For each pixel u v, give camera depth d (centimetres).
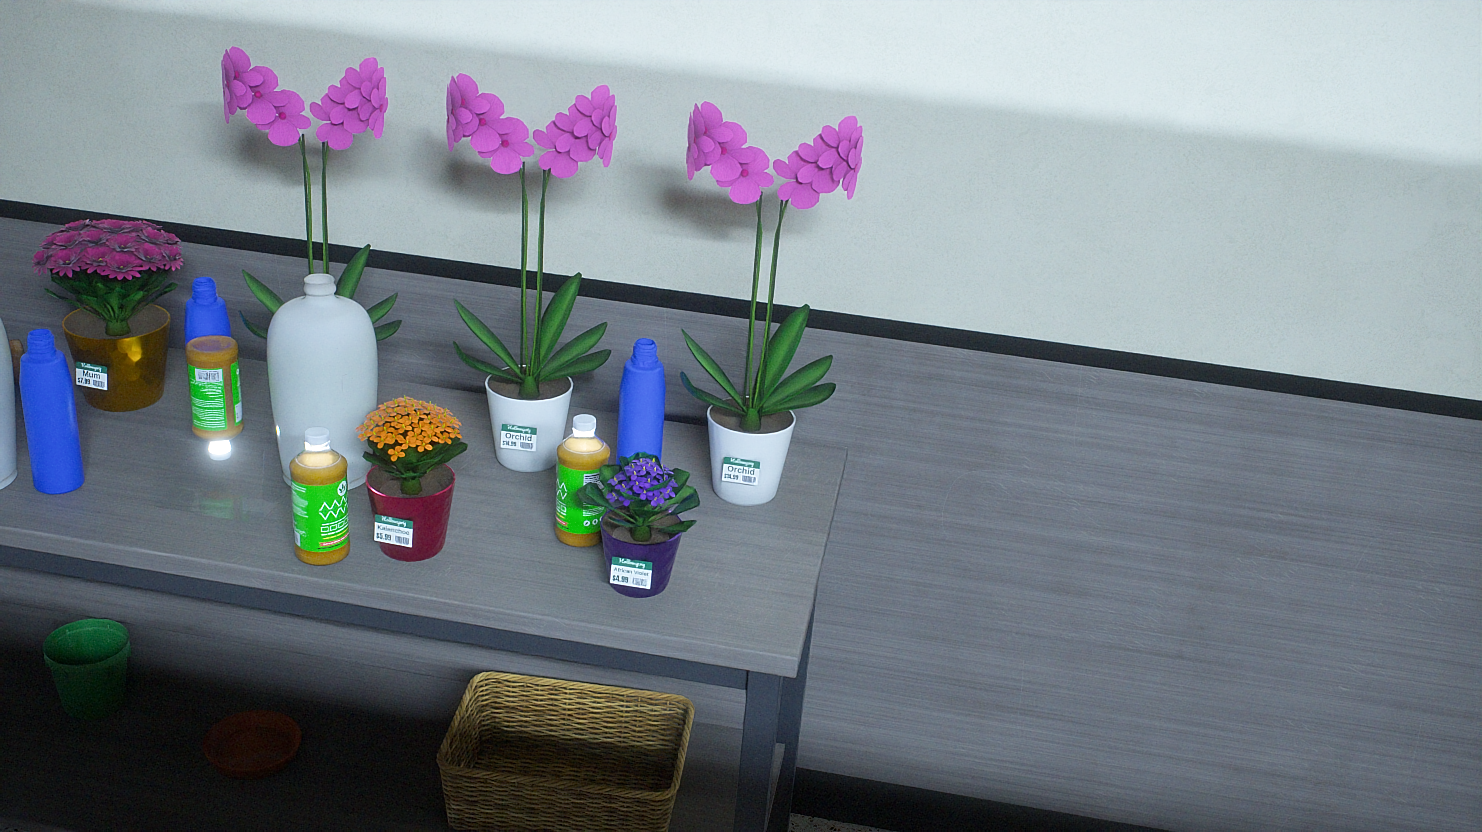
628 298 229.0
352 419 199.5
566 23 213.2
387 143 225.4
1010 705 247.9
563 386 214.4
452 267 231.8
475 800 218.6
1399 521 223.0
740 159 190.8
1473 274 206.3
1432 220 204.3
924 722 252.2
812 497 213.4
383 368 241.3
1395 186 203.2
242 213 234.4
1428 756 238.7
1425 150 200.6
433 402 231.4
